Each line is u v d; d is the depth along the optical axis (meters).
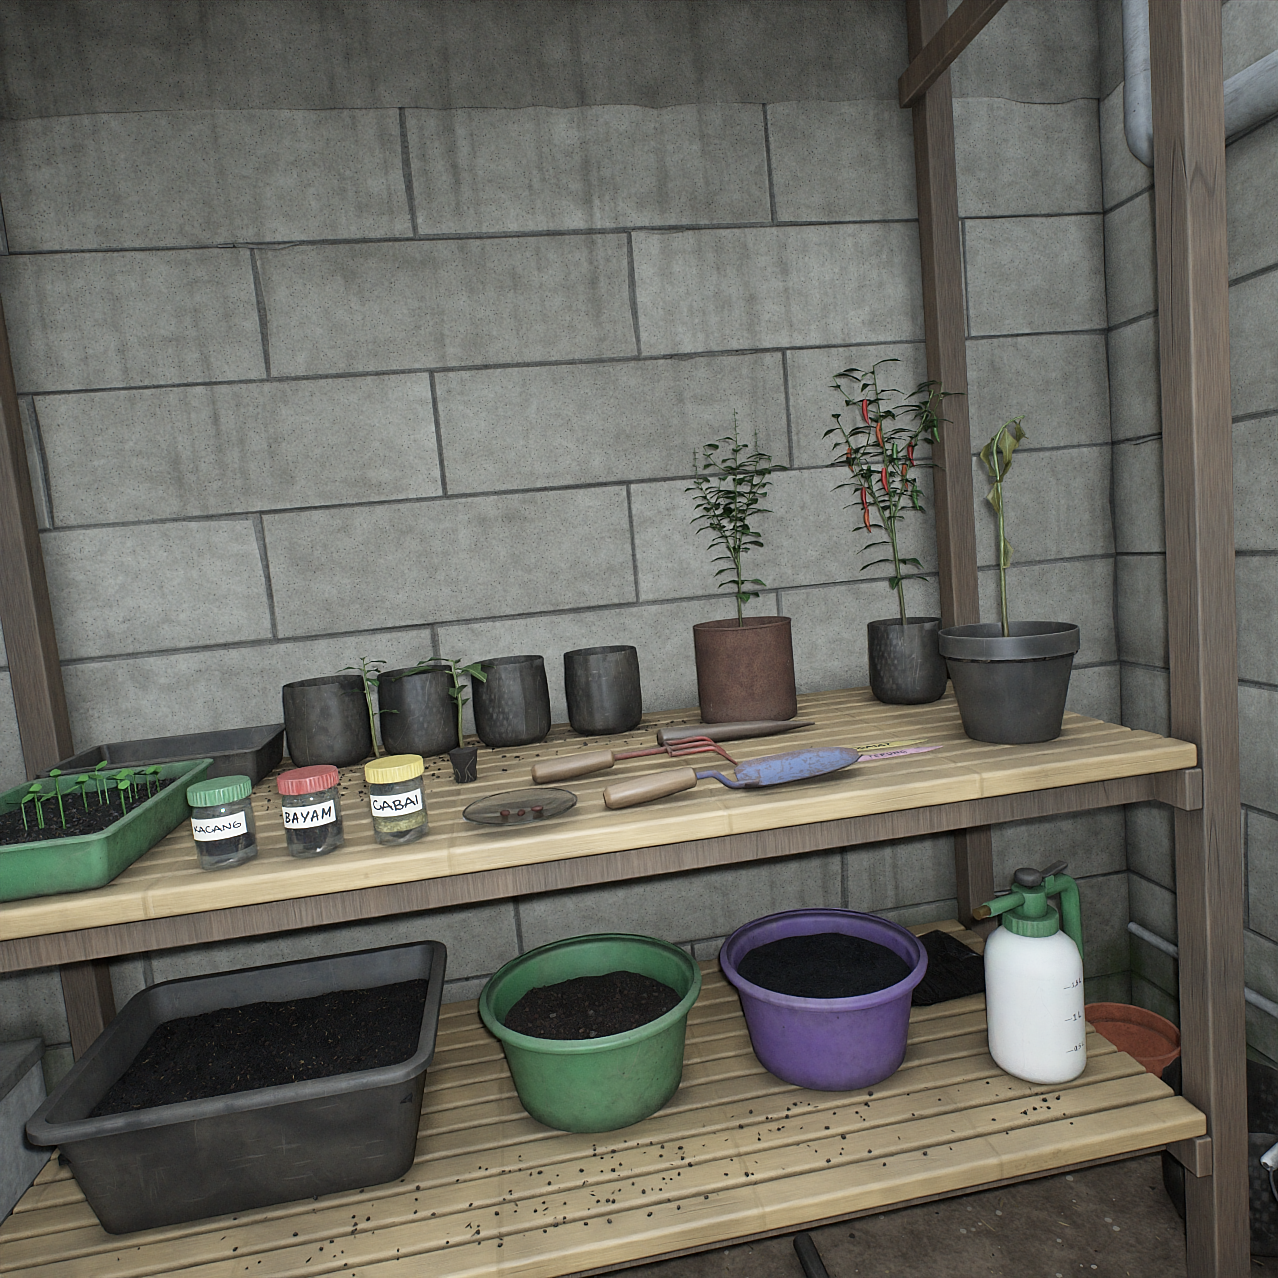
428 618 1.456
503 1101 1.209
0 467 1.276
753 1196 0.993
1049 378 1.598
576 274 1.447
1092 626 1.653
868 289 1.529
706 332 1.490
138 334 1.350
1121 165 1.536
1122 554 1.642
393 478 1.429
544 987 1.329
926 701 1.367
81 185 1.320
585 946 1.366
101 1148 0.988
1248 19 1.262
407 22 1.372
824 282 1.515
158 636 1.391
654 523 1.503
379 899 0.923
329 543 1.420
